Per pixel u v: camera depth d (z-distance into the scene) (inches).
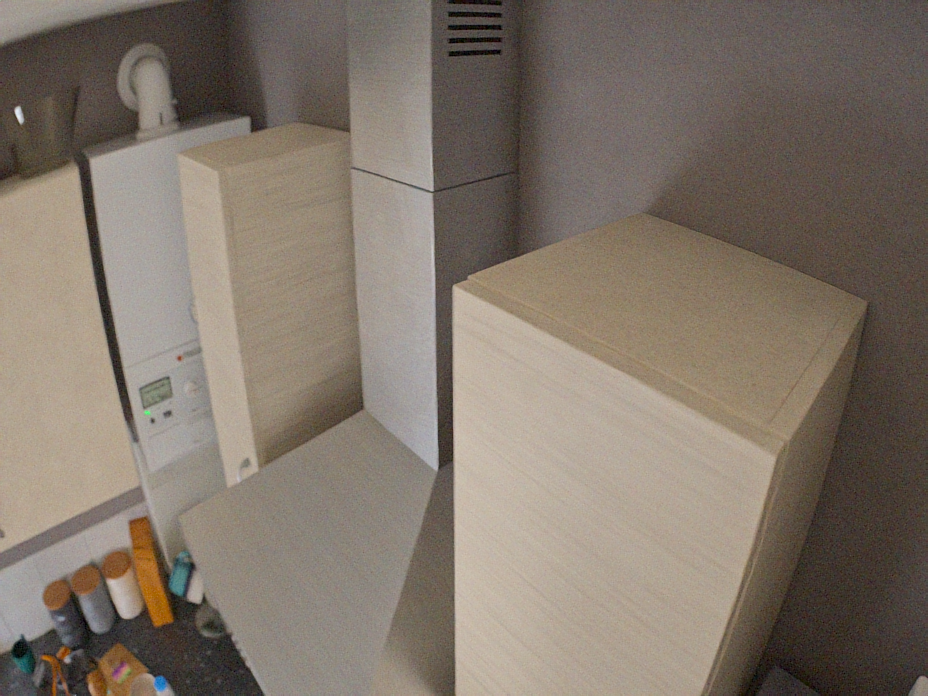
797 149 20.19
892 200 17.39
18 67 45.21
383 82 29.70
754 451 12.53
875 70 16.54
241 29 57.70
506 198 32.39
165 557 69.61
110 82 53.44
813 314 18.04
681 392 14.37
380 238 33.33
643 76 25.00
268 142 43.59
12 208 40.24
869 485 20.46
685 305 18.46
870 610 21.03
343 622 30.64
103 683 51.43
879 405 19.55
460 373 20.79
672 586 15.41
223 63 62.17
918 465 18.37
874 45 16.26
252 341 41.67
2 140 46.25
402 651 29.27
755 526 12.87
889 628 20.22
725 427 13.09
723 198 23.54
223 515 38.79
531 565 20.31
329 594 32.05
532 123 30.99
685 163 24.58
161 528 67.14
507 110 30.70
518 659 22.51
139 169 48.92
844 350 16.36
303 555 34.37
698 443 13.78
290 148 40.78
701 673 15.12
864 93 17.20
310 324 44.79
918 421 18.13
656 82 24.56
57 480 49.24
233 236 38.51
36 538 59.17
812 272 20.98
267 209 39.65
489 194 31.43
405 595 30.69
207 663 62.62
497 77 29.56
